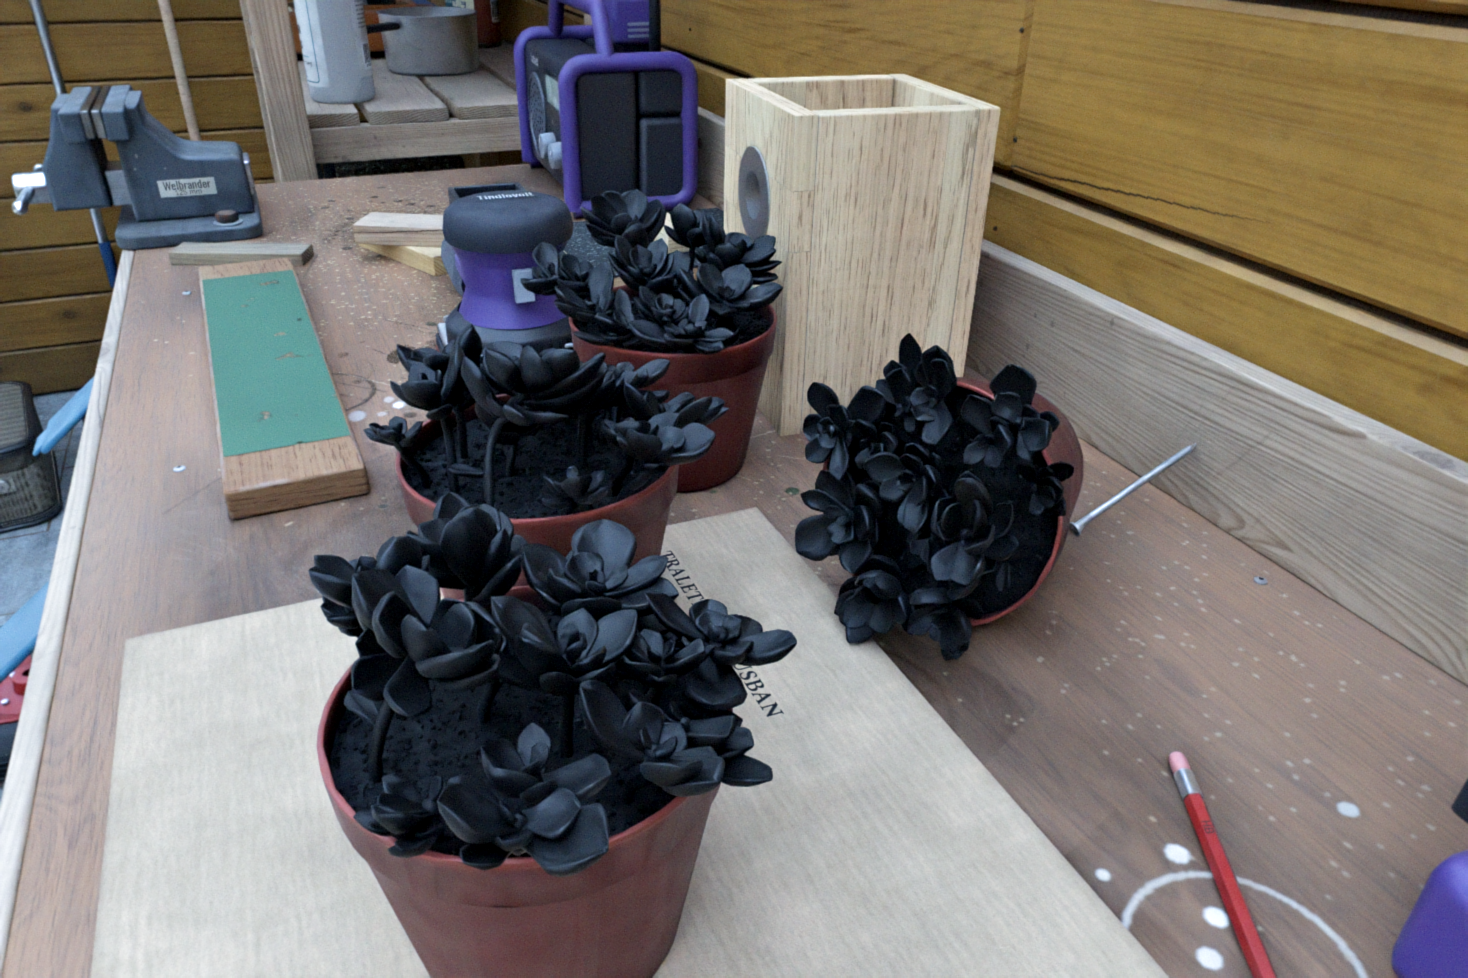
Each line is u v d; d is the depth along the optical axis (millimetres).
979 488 409
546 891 265
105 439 658
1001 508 429
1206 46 564
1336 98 502
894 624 468
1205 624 512
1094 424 668
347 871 369
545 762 252
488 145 1430
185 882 363
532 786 240
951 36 764
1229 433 571
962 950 346
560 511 415
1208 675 478
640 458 388
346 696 290
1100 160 650
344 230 1060
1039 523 468
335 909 355
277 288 846
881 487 465
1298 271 538
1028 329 711
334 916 352
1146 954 346
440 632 262
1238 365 565
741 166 676
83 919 355
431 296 896
